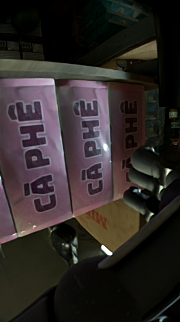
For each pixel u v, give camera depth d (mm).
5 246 2299
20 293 1555
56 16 381
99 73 149
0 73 110
